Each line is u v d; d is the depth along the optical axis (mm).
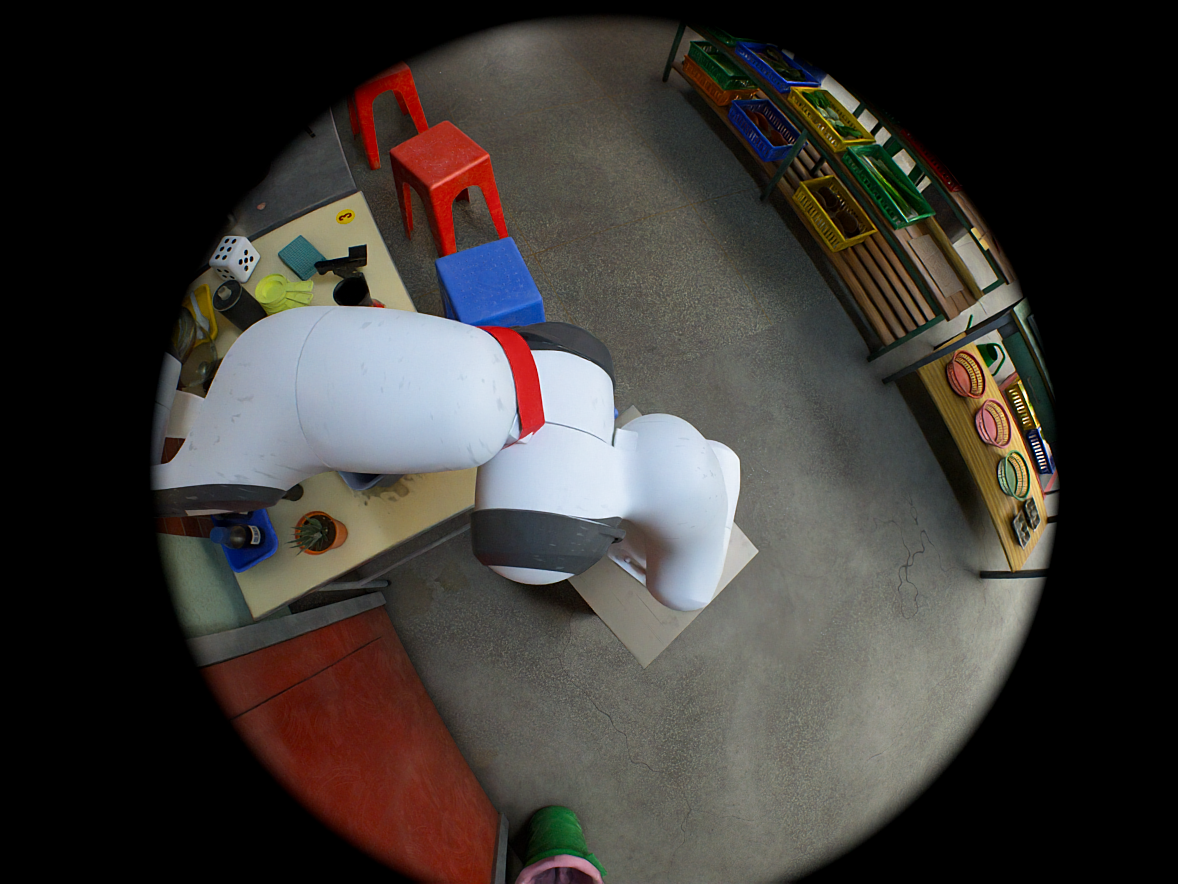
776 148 1869
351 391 202
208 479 212
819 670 1623
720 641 1579
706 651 1562
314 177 916
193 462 208
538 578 281
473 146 1312
